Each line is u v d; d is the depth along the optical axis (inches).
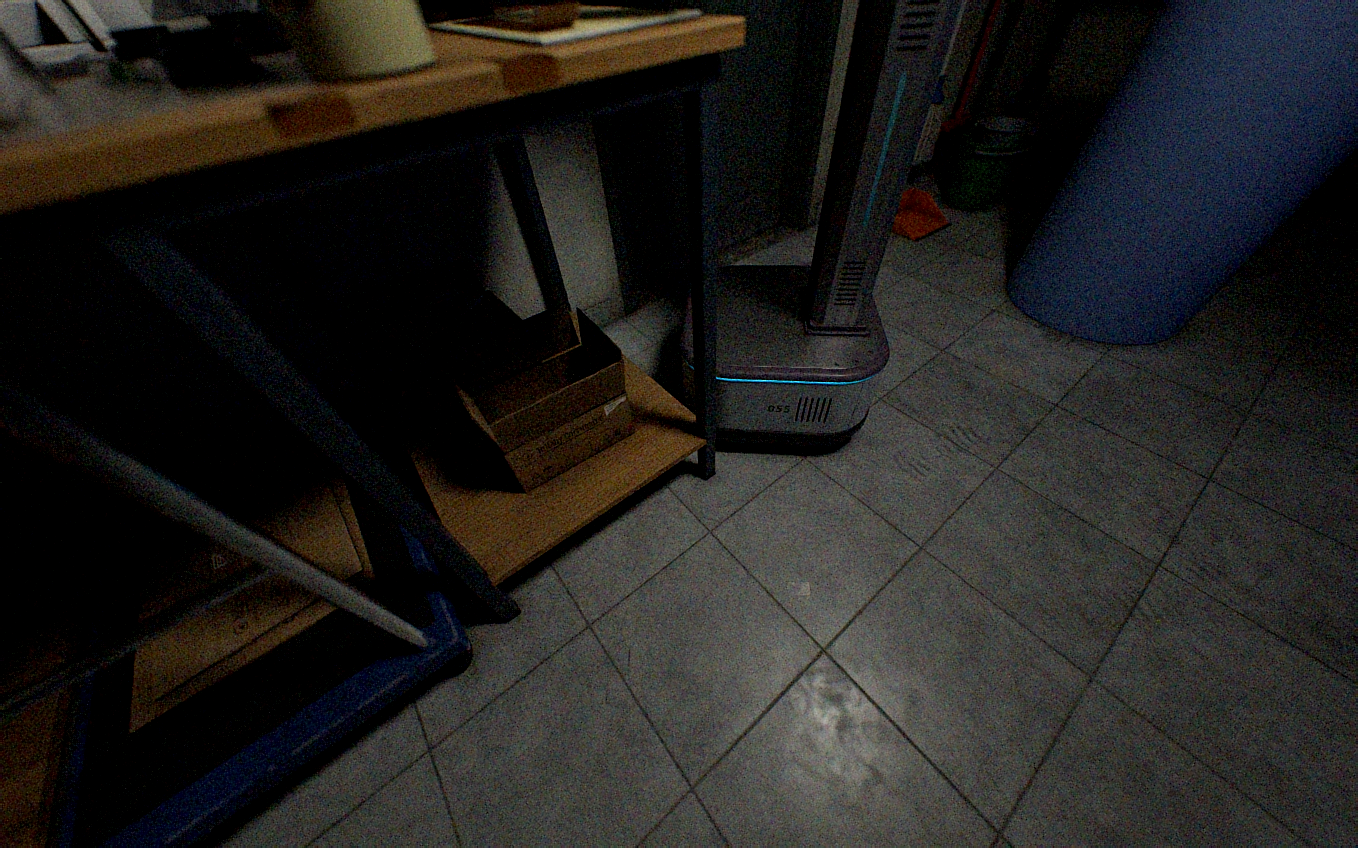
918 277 59.89
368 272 37.46
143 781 21.68
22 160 9.15
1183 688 27.08
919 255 63.77
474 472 34.49
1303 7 29.87
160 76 14.66
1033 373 46.19
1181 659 28.11
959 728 26.44
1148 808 23.61
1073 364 46.72
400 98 12.22
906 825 23.75
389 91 12.01
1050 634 29.54
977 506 36.24
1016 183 78.43
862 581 32.70
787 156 65.45
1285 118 33.00
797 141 63.46
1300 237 60.70
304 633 26.06
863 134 25.90
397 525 30.70
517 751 27.02
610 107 16.39
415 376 33.78
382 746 27.63
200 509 13.54
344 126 11.83
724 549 35.08
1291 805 23.35
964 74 75.07
